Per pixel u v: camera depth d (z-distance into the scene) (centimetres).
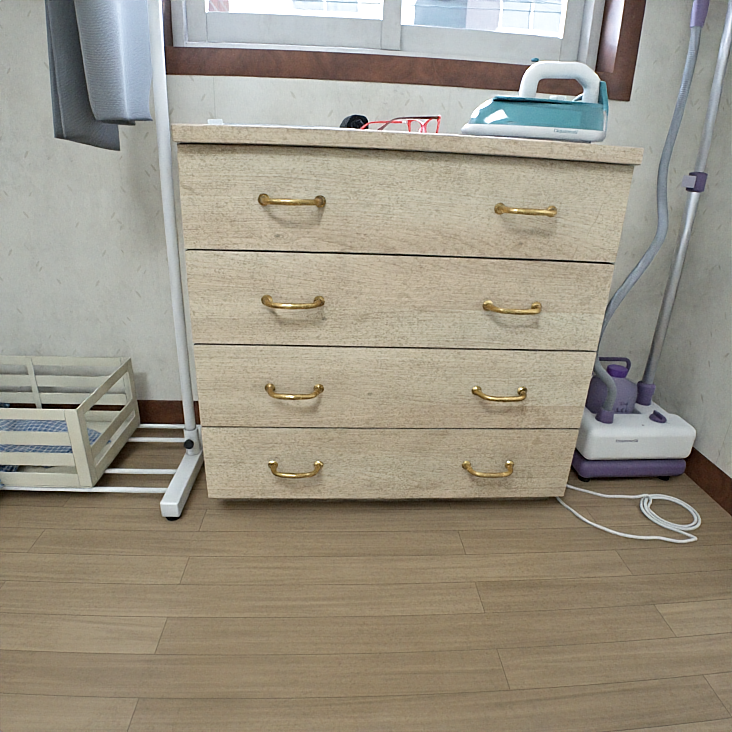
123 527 105.3
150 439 131.3
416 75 116.8
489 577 96.6
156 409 145.5
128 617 84.0
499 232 89.1
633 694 73.9
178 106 116.8
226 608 87.2
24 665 73.9
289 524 109.1
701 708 71.5
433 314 94.1
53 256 128.0
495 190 86.3
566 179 86.2
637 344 147.3
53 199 122.7
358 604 89.5
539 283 93.0
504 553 103.0
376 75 116.4
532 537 107.9
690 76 106.8
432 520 112.3
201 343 94.6
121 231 126.8
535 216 88.4
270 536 105.2
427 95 119.2
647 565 100.4
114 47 84.9
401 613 87.9
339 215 86.4
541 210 83.7
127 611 85.2
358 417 101.4
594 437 120.6
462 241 89.3
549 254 91.1
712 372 124.7
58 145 118.1
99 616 83.7
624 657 80.1
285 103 118.1
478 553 102.8
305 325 93.5
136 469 117.8
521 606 90.1
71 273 130.0
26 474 107.7
